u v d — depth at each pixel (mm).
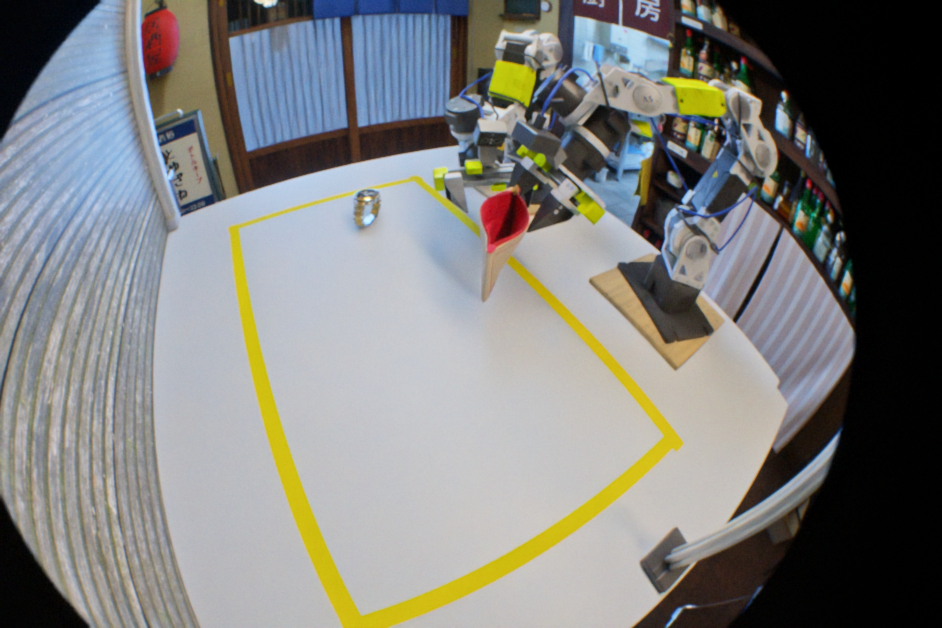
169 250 652
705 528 260
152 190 619
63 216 242
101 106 323
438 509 327
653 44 2425
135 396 355
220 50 1555
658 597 218
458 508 327
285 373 443
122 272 409
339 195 757
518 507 323
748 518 144
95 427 238
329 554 293
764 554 625
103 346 307
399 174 825
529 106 604
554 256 600
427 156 905
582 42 2212
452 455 368
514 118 558
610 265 587
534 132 347
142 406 366
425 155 911
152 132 557
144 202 557
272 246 633
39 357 173
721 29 526
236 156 2089
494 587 266
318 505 329
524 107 564
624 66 2597
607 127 353
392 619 246
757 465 293
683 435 355
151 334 476
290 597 256
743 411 360
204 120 1795
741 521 153
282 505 326
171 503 311
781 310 870
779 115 533
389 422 397
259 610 241
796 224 692
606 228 673
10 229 134
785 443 841
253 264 599
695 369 423
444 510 326
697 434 352
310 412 405
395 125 2445
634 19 1125
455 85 2365
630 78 284
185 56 1414
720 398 383
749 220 936
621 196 2682
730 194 319
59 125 201
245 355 462
